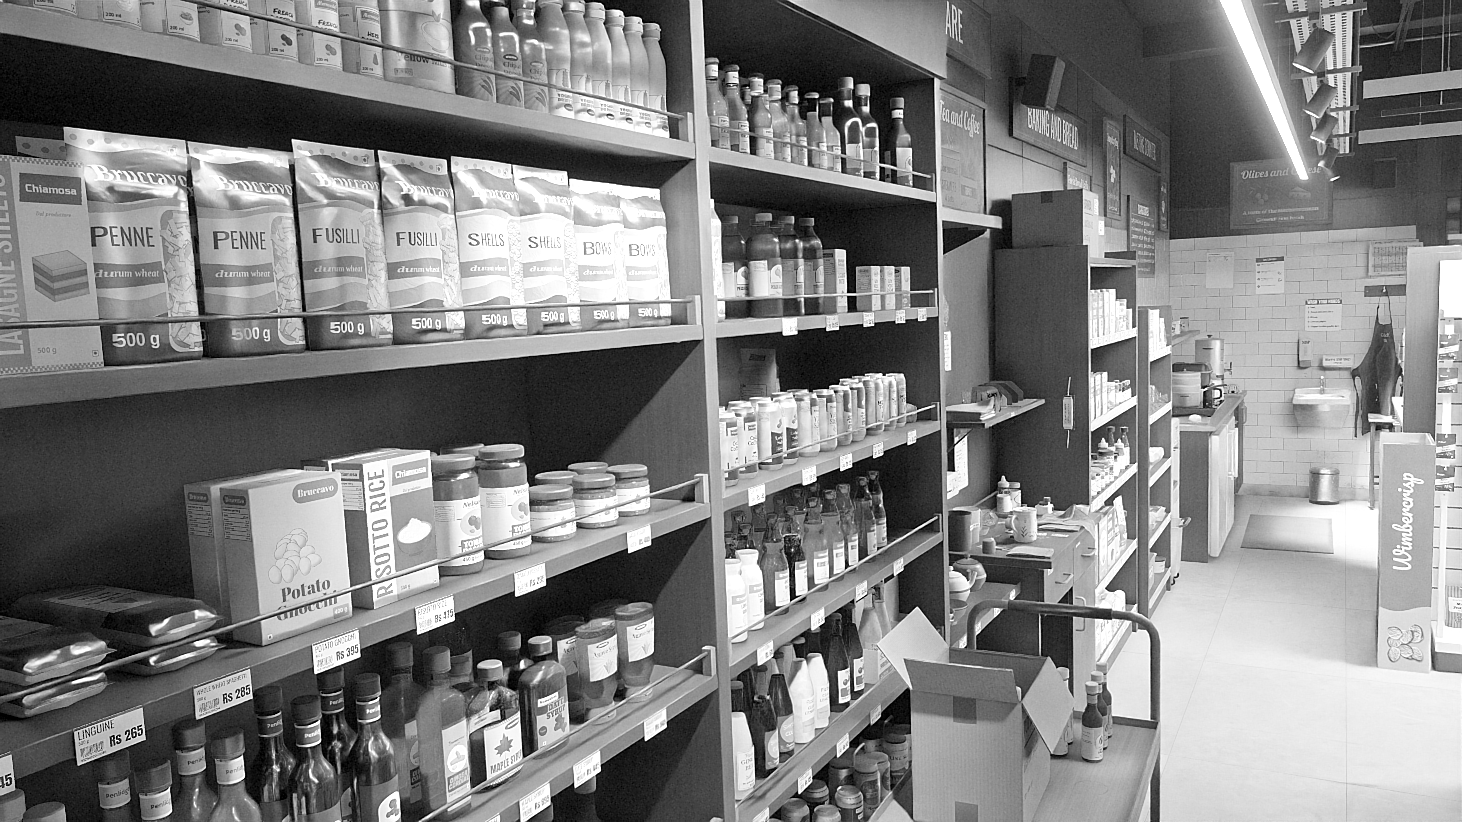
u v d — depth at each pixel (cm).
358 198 122.8
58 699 94.8
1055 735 221.2
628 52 167.2
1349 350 879.7
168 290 102.8
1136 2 726.0
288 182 115.9
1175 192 929.9
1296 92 877.5
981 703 219.9
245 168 112.9
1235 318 918.0
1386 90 460.4
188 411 141.7
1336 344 883.7
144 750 137.2
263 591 112.6
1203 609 609.9
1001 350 471.4
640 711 171.1
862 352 297.1
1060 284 456.0
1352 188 866.0
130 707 96.3
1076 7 602.8
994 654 247.8
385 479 126.2
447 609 129.8
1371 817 368.3
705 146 179.9
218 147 110.7
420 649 178.2
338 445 162.9
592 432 194.3
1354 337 877.0
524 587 142.0
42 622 112.0
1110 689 494.7
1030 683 245.1
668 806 195.3
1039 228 467.3
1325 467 878.0
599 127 154.7
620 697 177.6
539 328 152.2
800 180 216.9
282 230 114.2
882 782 272.1
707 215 180.9
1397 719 448.5
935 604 294.9
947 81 411.4
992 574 389.7
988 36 449.8
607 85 162.8
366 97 117.9
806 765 221.4
